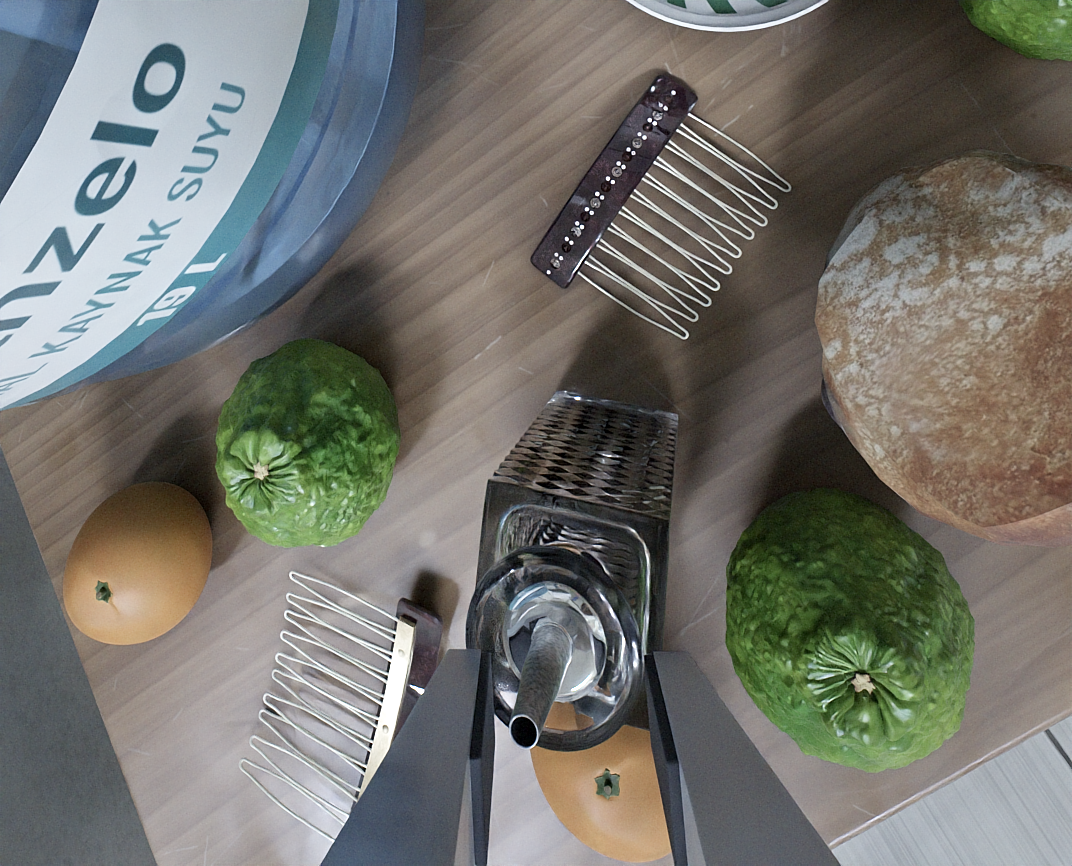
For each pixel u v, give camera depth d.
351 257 0.348
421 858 0.124
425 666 0.302
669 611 0.291
